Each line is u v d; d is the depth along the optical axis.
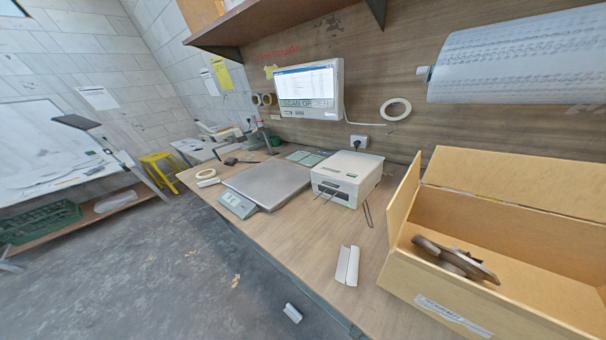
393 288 0.361
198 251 1.391
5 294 1.235
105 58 1.773
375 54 0.638
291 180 0.759
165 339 0.915
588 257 0.327
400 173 0.808
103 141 1.968
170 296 1.106
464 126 0.606
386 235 0.517
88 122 1.475
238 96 1.446
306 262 0.468
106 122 1.934
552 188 0.311
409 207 0.371
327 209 0.643
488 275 0.332
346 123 0.899
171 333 0.936
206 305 1.039
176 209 1.921
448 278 0.193
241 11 0.539
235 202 0.694
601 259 0.317
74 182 1.402
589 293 0.344
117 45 1.801
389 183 0.747
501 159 0.341
